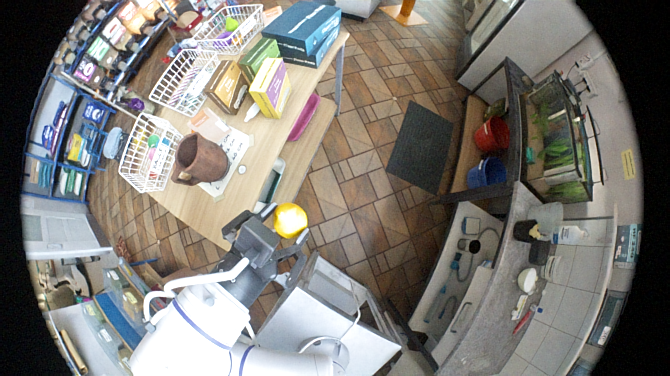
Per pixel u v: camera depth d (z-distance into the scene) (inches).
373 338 22.63
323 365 8.59
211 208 23.09
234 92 21.53
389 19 61.26
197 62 25.49
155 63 60.69
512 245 19.54
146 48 54.84
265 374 7.55
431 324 34.98
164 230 52.90
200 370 4.90
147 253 51.96
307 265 34.71
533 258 18.18
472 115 51.10
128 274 32.85
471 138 50.31
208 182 21.34
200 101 24.58
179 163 17.06
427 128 55.91
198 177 19.36
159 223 53.10
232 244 10.21
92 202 53.49
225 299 7.26
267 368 7.91
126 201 53.73
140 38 30.83
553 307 14.27
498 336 18.15
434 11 63.31
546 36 13.57
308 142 48.57
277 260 10.93
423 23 61.03
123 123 57.40
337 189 54.28
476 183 43.94
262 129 24.02
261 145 23.82
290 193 47.43
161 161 20.43
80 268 43.66
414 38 60.16
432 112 56.48
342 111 56.39
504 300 18.78
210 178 20.29
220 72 18.04
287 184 47.62
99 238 45.84
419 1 64.07
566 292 12.62
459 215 37.20
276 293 51.60
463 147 49.99
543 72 25.05
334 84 57.32
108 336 14.64
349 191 54.24
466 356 17.98
